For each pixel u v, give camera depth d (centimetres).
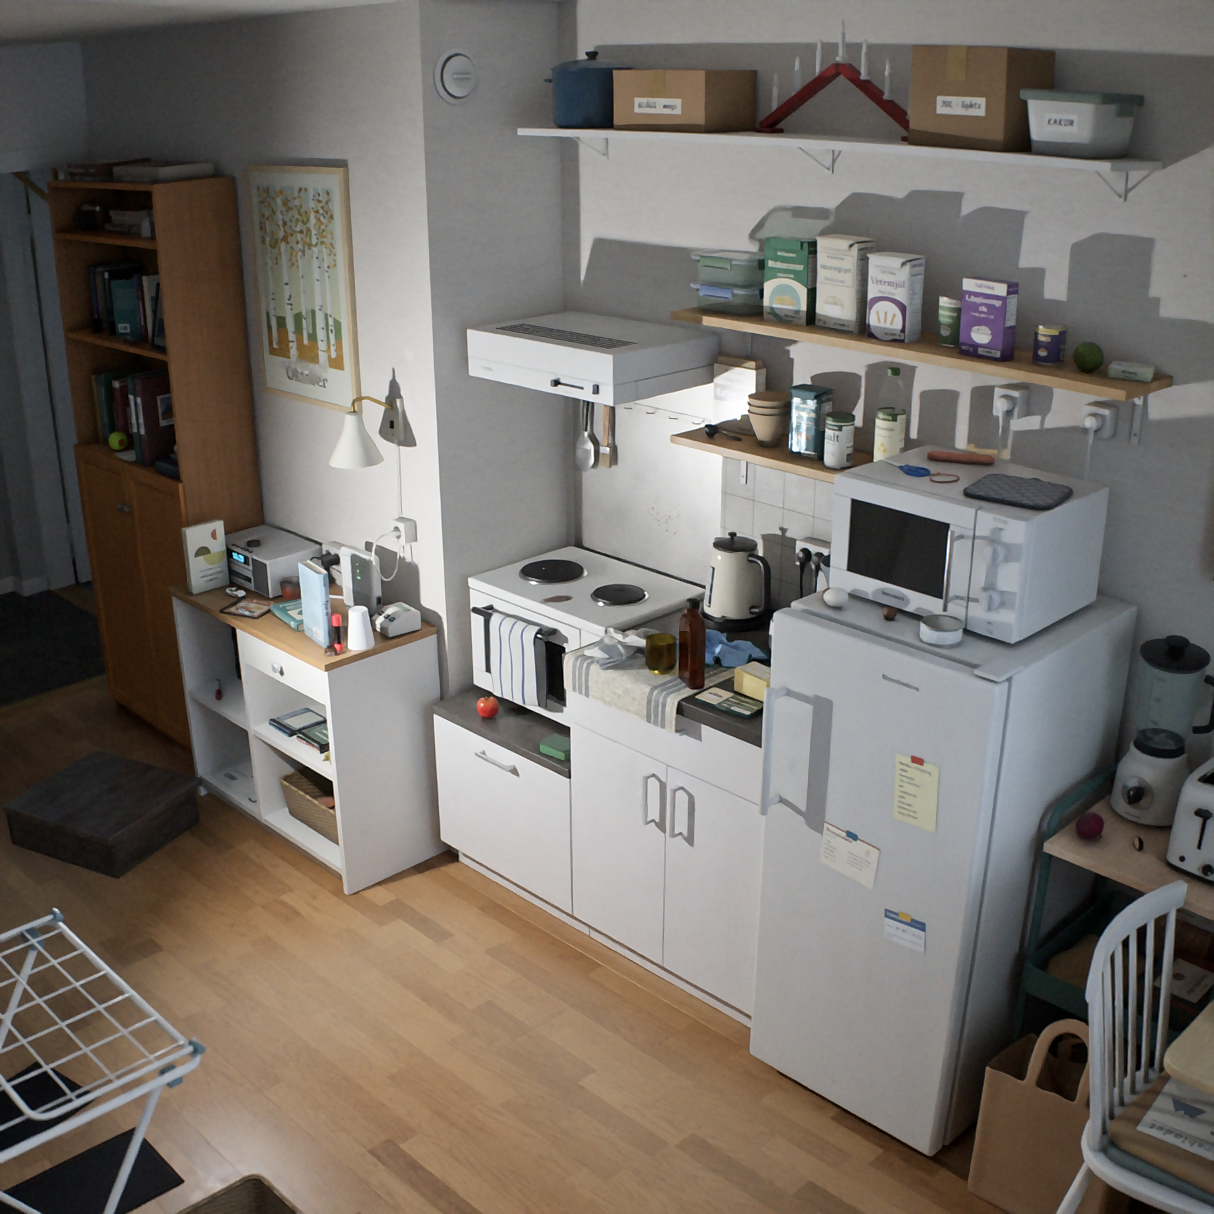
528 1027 367.9
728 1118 333.8
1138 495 297.6
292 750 427.5
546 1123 333.8
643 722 351.2
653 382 358.8
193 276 432.0
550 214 398.3
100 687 570.6
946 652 278.6
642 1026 367.3
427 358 387.6
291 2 331.4
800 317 331.6
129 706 533.7
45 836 446.0
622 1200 309.7
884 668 283.1
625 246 387.0
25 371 635.8
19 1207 259.6
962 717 272.2
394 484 416.4
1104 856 283.3
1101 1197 280.0
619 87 341.7
